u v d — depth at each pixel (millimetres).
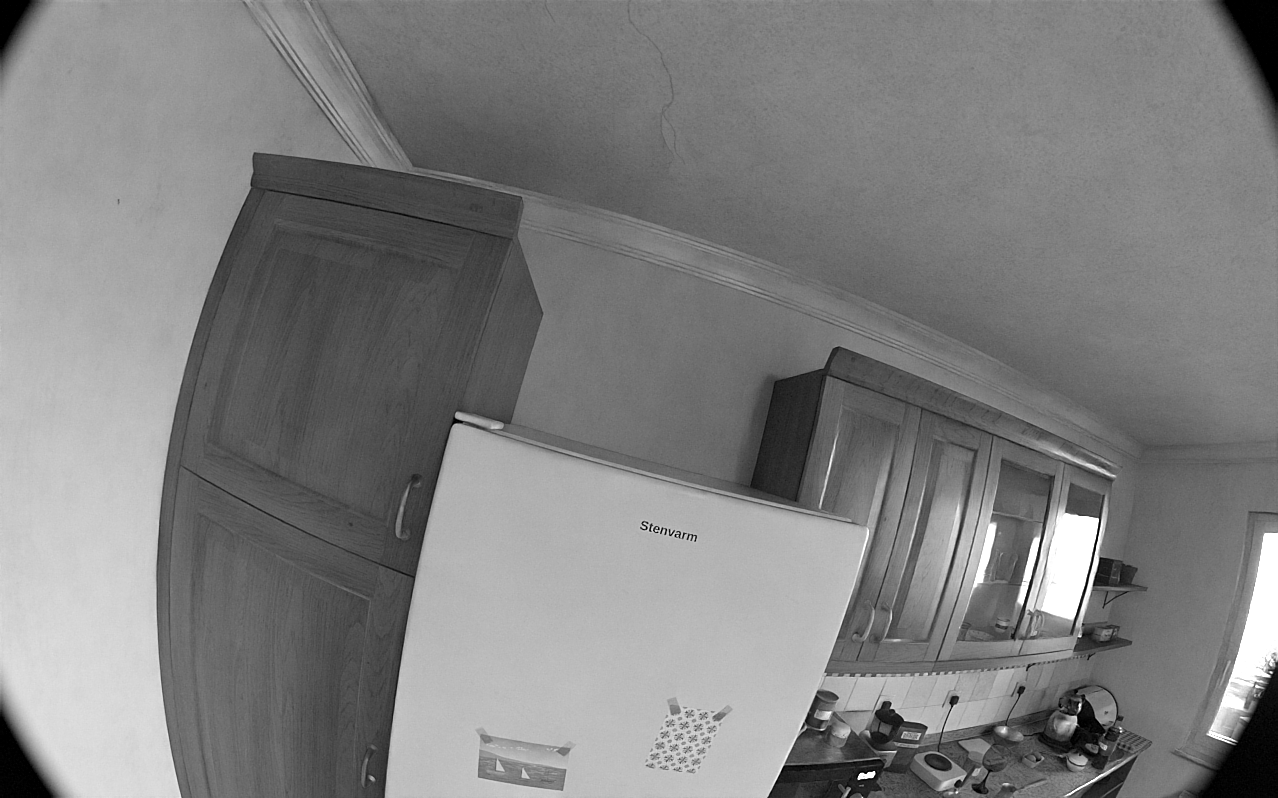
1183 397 893
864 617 984
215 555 620
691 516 632
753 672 614
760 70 622
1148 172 383
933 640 996
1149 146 343
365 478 677
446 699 563
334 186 708
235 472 646
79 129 266
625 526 622
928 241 912
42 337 300
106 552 452
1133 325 761
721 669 610
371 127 987
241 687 589
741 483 1324
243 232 693
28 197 218
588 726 580
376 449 685
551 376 1303
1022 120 473
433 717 556
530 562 603
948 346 1387
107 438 463
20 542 252
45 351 310
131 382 512
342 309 703
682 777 581
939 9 379
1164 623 1061
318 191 708
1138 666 1107
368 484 677
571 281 1340
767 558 636
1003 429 1073
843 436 1033
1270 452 666
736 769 590
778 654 621
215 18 414
